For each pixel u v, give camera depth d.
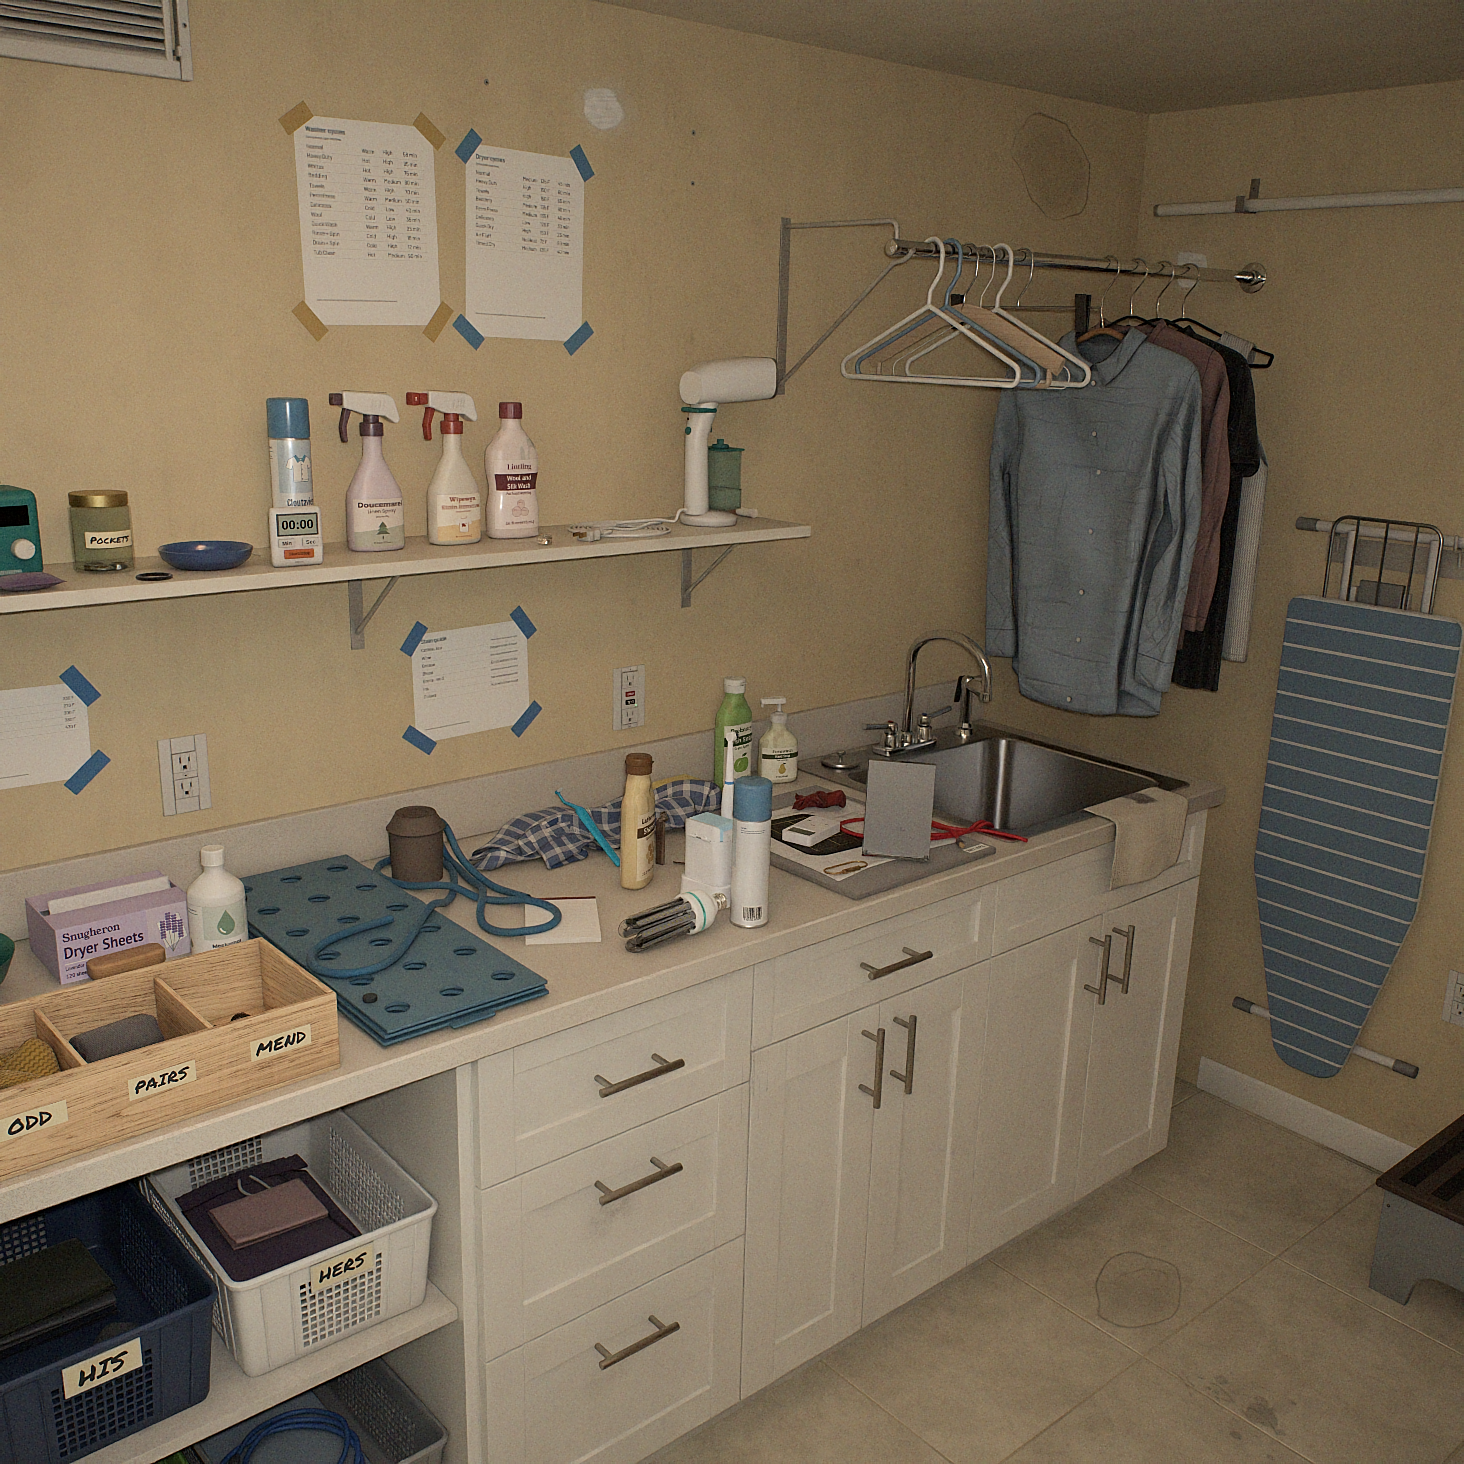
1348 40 2.359
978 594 3.154
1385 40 2.351
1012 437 2.951
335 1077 1.620
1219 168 3.063
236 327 1.977
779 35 2.437
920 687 3.086
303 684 2.160
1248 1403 2.433
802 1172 2.252
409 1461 1.915
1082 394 2.794
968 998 2.427
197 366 1.955
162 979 1.677
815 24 2.344
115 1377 1.614
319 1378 1.765
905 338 2.582
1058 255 2.605
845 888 2.183
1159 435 2.672
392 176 2.072
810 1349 2.357
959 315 2.432
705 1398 2.208
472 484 2.137
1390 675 2.873
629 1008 1.921
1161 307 3.220
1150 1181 3.072
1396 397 2.856
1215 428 2.676
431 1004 1.747
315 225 2.015
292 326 2.028
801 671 2.848
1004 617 3.012
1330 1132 3.213
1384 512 2.910
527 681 2.422
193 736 2.062
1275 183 2.975
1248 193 3.023
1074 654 2.904
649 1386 2.129
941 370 2.917
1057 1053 2.667
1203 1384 2.475
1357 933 3.014
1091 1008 2.695
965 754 3.025
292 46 1.942
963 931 2.388
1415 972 3.012
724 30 2.391
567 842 2.321
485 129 2.152
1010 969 2.490
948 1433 2.349
